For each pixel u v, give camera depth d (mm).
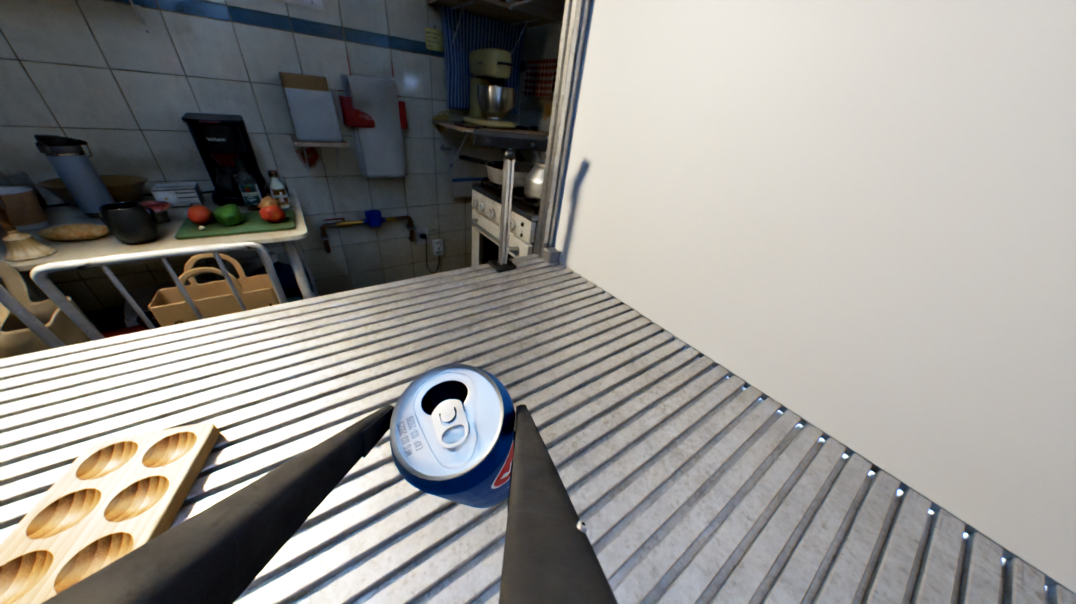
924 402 411
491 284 812
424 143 1849
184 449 384
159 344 538
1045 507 354
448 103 1758
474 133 697
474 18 1635
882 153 391
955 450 399
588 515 383
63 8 1034
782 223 490
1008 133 320
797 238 479
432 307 705
